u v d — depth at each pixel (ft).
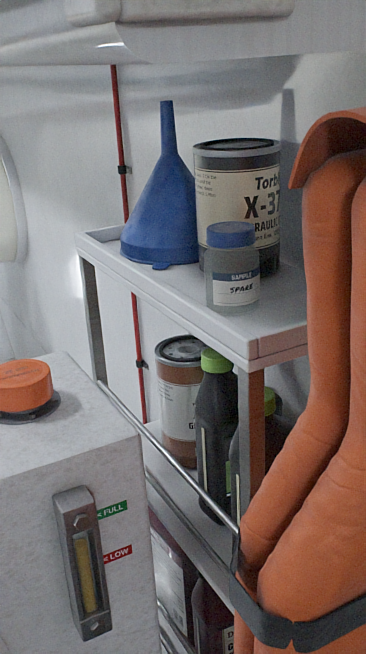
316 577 1.144
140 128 3.641
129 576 2.456
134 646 2.597
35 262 6.578
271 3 1.089
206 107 2.965
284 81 2.427
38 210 6.006
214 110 2.910
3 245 6.615
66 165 4.967
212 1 1.040
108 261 2.668
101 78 3.969
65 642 2.416
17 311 8.000
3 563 2.169
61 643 2.409
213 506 2.311
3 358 8.865
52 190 5.454
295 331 1.881
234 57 1.134
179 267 2.642
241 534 1.345
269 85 2.514
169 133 2.666
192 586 3.207
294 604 1.155
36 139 5.527
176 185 2.682
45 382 2.383
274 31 1.153
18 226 6.497
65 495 2.157
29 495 2.128
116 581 2.434
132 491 2.326
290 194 2.560
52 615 2.343
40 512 2.171
